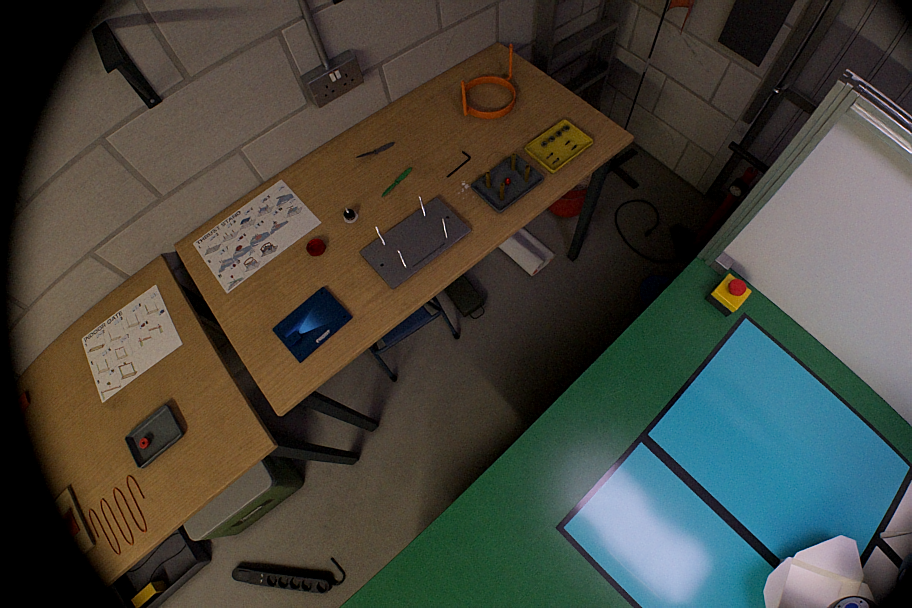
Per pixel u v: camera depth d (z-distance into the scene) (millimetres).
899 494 835
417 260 1058
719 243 1007
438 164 1198
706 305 1032
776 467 874
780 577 730
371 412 1655
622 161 2162
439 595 782
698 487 861
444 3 1166
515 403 1670
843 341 930
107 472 848
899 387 870
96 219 886
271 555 1435
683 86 1776
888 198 656
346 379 1708
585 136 1231
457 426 1634
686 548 813
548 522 838
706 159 1936
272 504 1455
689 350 986
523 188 1160
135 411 909
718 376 959
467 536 827
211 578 1390
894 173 622
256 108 1006
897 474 854
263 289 1039
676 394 943
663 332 1004
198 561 1343
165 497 834
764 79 1478
